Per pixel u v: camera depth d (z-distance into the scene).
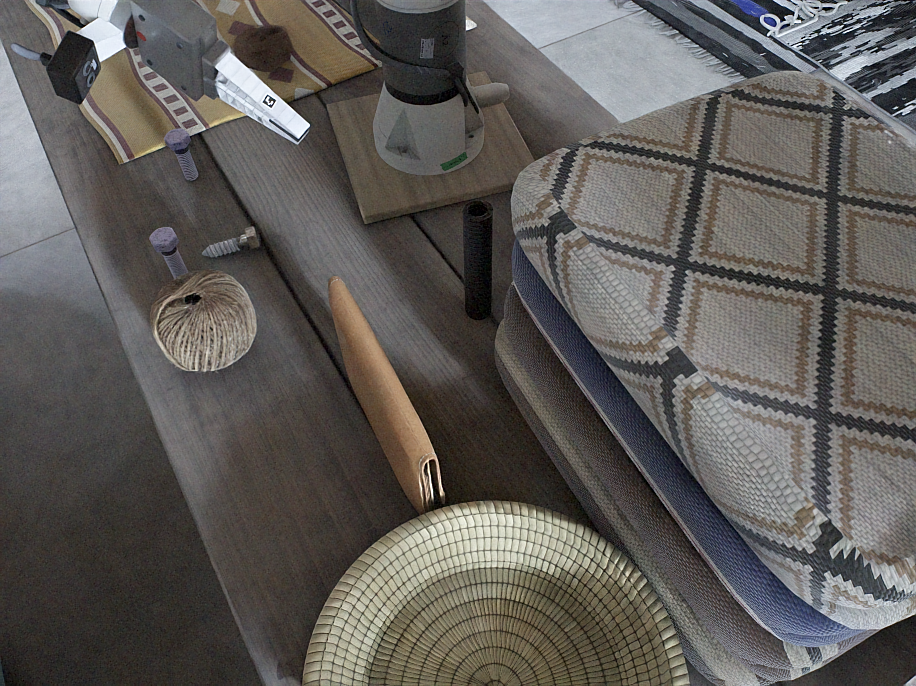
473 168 0.868
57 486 1.456
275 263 0.823
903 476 0.399
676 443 0.443
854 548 0.375
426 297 0.776
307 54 1.019
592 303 0.482
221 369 0.732
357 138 0.903
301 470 0.668
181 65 0.669
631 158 0.541
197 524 0.644
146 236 0.836
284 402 0.709
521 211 0.533
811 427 0.419
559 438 0.622
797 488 0.393
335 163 0.896
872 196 0.523
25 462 1.488
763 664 0.478
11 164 2.000
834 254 0.490
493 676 0.559
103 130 0.936
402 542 0.576
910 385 0.430
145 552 1.377
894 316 0.457
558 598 0.590
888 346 0.445
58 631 1.298
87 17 0.657
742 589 0.445
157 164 0.904
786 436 0.416
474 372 0.722
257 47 0.974
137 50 1.036
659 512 0.520
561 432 0.622
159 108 0.961
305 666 0.528
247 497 0.654
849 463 0.405
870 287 0.472
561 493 0.649
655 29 2.277
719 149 0.547
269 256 0.818
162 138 0.923
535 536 0.590
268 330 0.757
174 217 0.852
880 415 0.421
